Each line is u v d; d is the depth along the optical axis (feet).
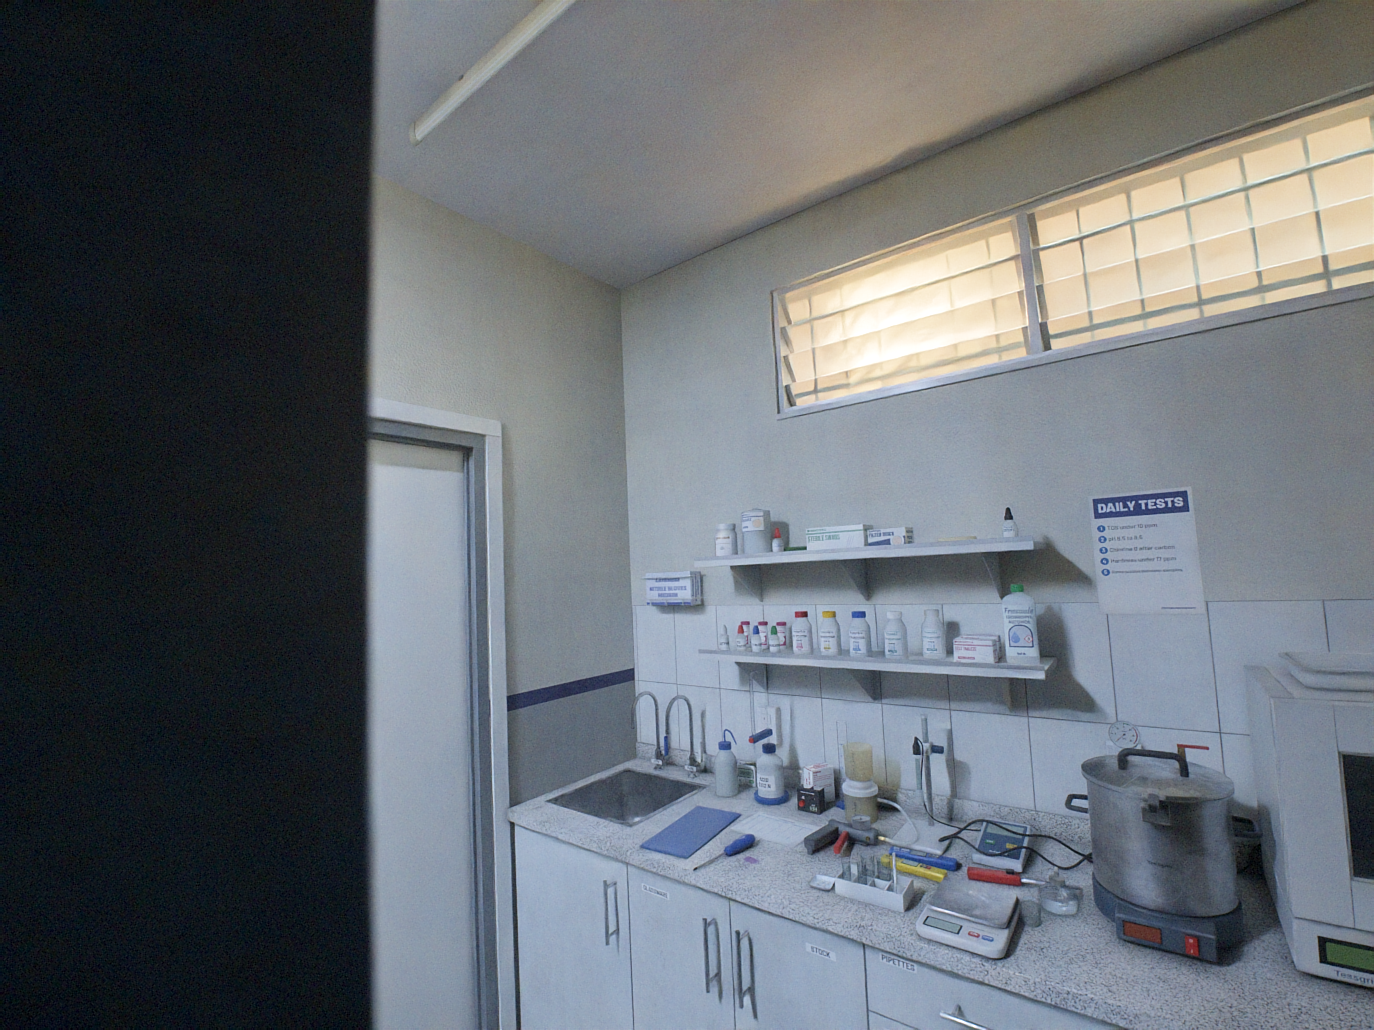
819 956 4.182
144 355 0.305
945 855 4.804
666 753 7.259
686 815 5.829
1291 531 4.213
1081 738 4.939
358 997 0.357
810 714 6.430
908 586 5.863
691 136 5.495
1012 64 4.800
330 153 0.389
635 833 5.519
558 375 7.403
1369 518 3.971
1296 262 8.000
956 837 4.774
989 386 5.493
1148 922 3.461
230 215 0.341
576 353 7.676
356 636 0.377
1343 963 3.024
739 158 5.828
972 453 5.560
